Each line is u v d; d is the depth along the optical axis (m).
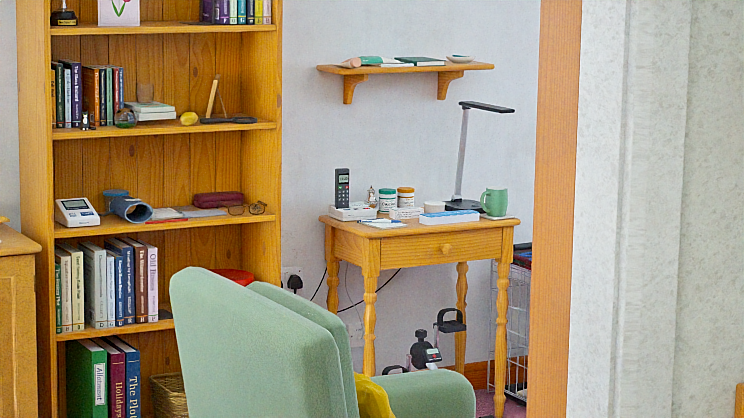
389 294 5.823
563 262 1.414
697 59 1.355
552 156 1.417
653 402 1.374
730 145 1.388
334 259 5.588
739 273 1.417
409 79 5.717
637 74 1.315
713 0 1.353
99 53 5.116
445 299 5.944
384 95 5.678
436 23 5.733
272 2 5.114
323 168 5.609
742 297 1.424
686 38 1.327
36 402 4.804
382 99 5.677
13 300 4.722
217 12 5.045
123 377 5.045
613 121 1.336
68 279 4.929
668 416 1.385
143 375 5.372
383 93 5.675
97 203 5.195
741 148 1.395
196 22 5.119
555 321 1.431
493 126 5.921
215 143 5.363
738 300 1.422
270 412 3.336
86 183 5.166
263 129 5.242
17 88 5.039
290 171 5.549
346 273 5.715
